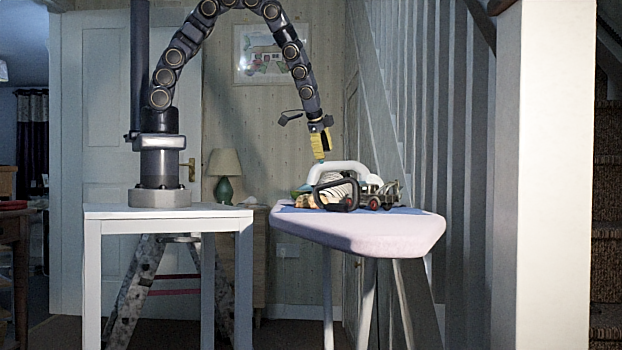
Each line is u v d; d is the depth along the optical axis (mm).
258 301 3084
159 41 3281
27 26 5106
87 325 1114
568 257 674
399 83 1618
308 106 1354
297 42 1302
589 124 667
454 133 1064
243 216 1208
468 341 962
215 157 3188
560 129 672
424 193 1291
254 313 3390
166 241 2350
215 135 3412
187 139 3268
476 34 948
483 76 948
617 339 1144
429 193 1289
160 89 1293
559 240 675
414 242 625
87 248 1111
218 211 1191
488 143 866
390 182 1030
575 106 669
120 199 3344
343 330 3118
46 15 4750
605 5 2046
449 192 1079
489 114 863
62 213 3430
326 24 3307
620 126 1769
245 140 3388
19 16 4785
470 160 955
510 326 704
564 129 671
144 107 1305
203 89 3415
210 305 1553
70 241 3380
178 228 1167
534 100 675
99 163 3344
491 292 849
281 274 3378
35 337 2947
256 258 3080
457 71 1061
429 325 1218
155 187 1294
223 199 3218
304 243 3355
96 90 3340
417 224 769
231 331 2428
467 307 963
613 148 1773
